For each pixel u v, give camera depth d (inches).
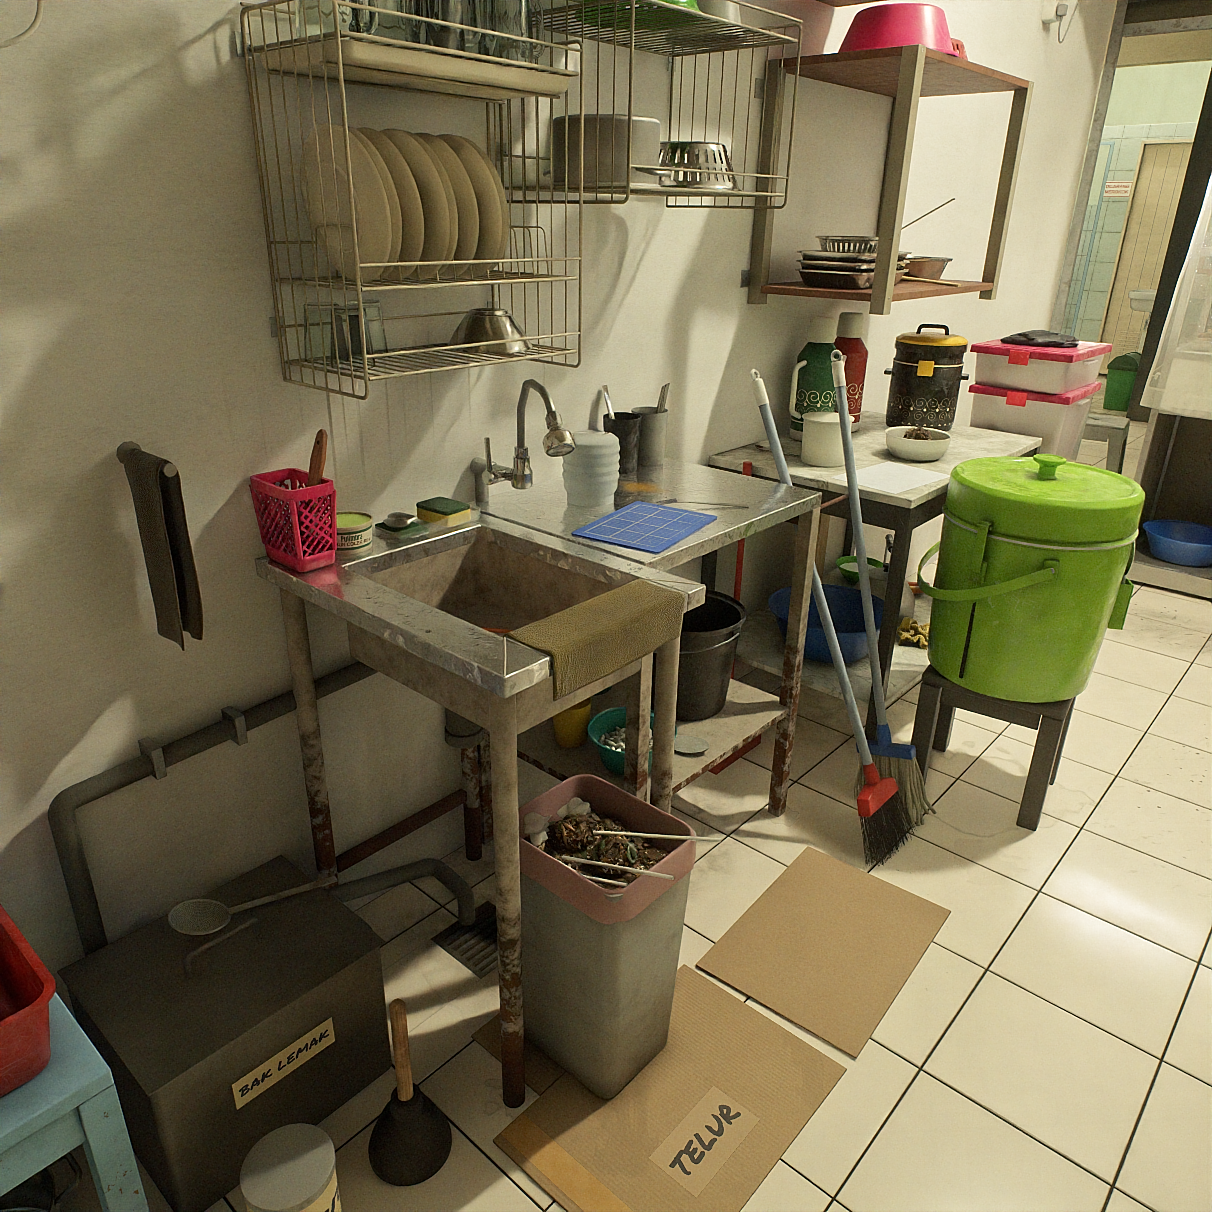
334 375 58.81
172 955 54.53
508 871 50.15
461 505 64.66
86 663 52.06
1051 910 74.81
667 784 60.38
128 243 47.70
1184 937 72.24
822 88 90.38
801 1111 57.34
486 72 51.07
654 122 60.72
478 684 45.30
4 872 51.85
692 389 88.03
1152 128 303.41
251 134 50.82
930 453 91.14
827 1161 54.60
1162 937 72.20
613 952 51.98
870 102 97.68
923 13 76.73
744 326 91.64
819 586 78.40
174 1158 48.49
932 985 67.27
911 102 75.24
